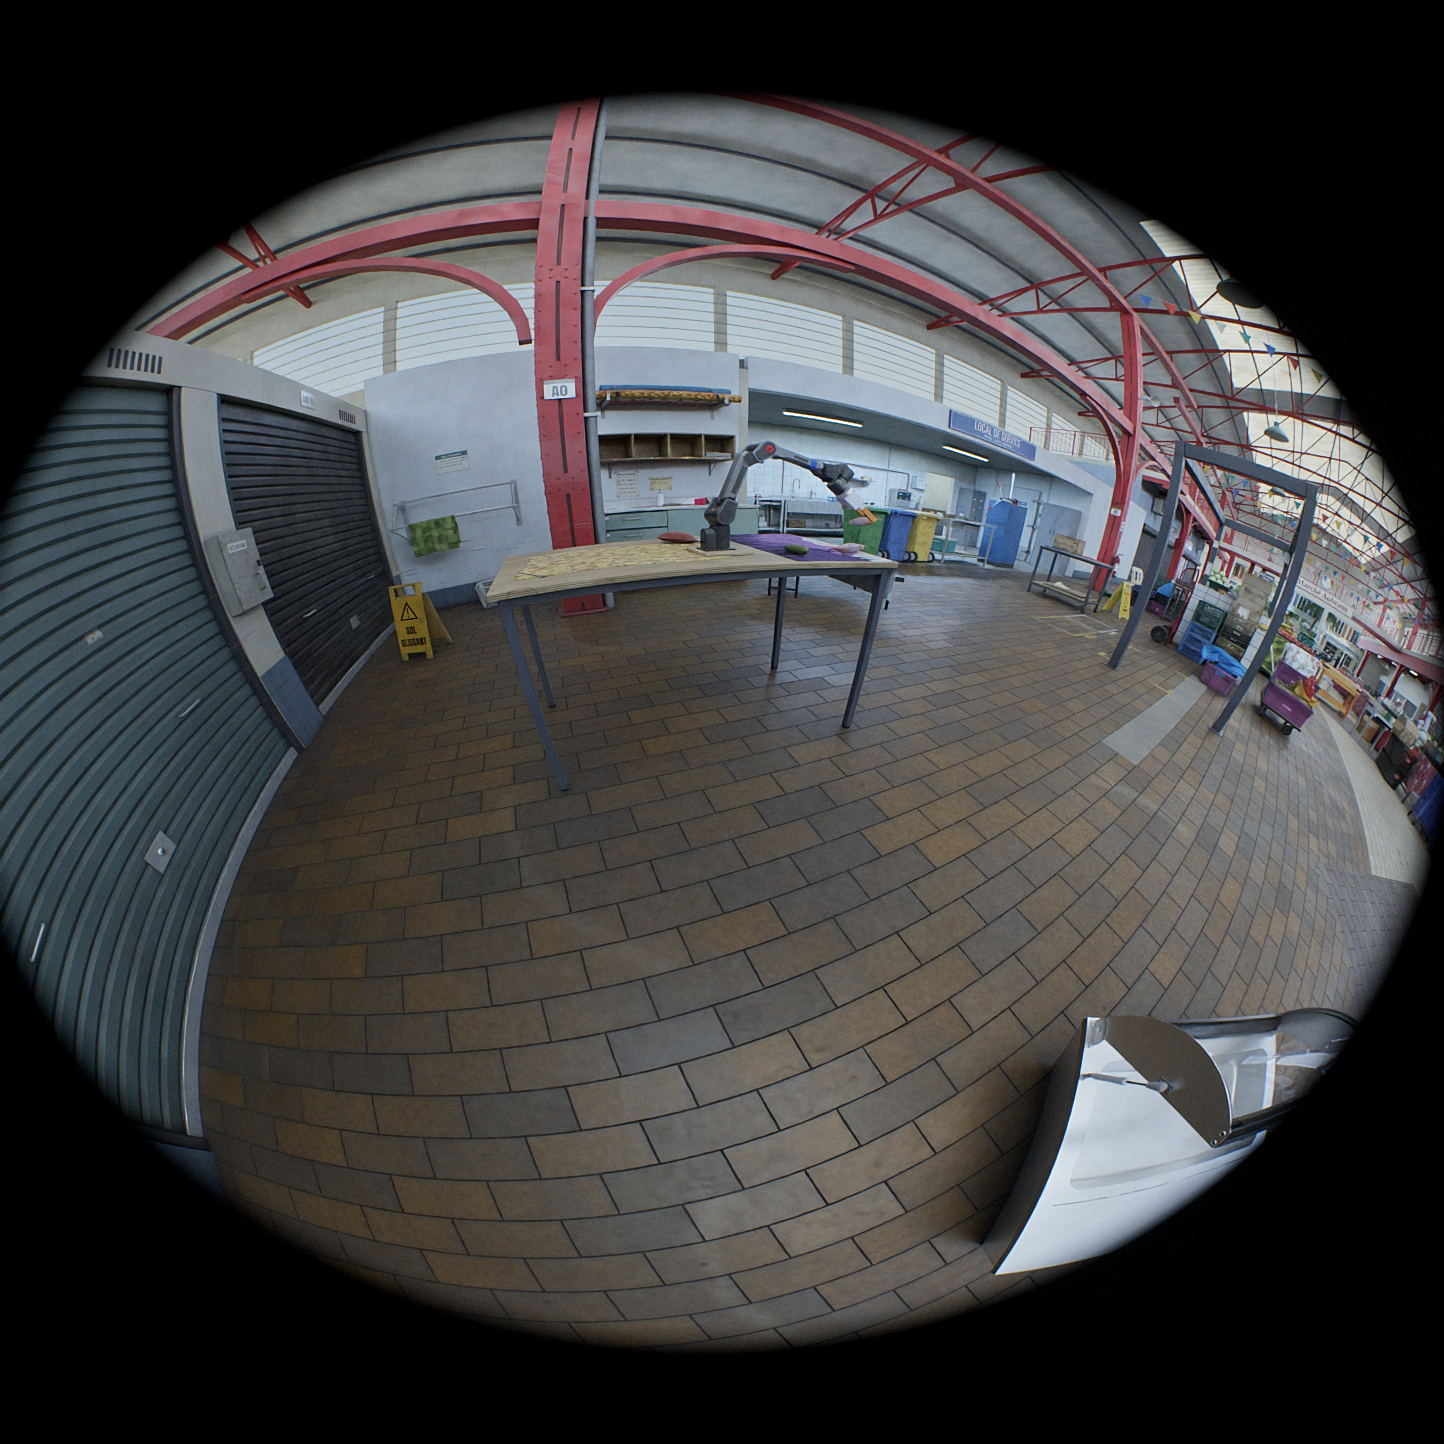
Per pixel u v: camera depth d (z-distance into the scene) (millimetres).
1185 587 3810
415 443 2394
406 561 3078
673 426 3102
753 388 3000
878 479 7318
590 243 1026
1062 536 3739
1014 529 5625
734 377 2870
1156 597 4700
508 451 2787
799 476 6847
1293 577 687
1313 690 1061
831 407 4246
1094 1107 266
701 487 3625
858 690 1520
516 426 2649
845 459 6816
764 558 1105
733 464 1020
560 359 1689
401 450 2381
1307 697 1136
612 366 2507
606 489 3352
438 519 2606
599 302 1474
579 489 2384
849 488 1200
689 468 3451
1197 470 1209
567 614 2952
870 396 3290
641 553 1199
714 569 995
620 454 3148
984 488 7813
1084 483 5012
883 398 3332
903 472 7335
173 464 444
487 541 3282
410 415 2190
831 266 1484
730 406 3090
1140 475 5822
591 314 1517
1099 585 5459
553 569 1041
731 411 3132
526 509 3220
